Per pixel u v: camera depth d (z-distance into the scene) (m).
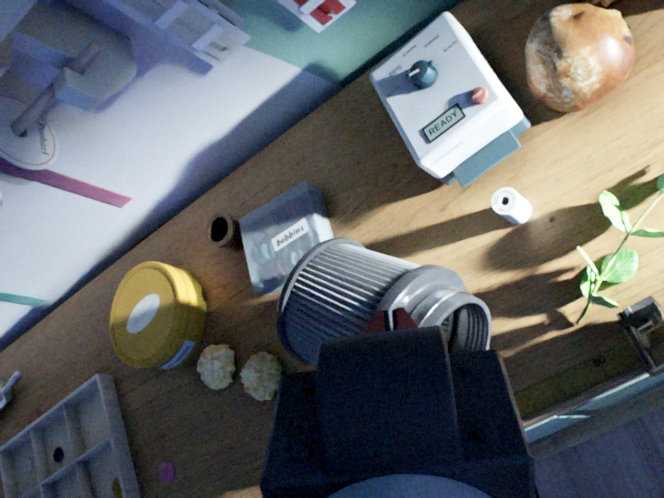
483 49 0.697
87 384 0.915
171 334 0.809
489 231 0.653
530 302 0.616
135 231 0.954
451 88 0.624
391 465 0.170
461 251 0.666
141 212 0.918
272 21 0.691
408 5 0.732
